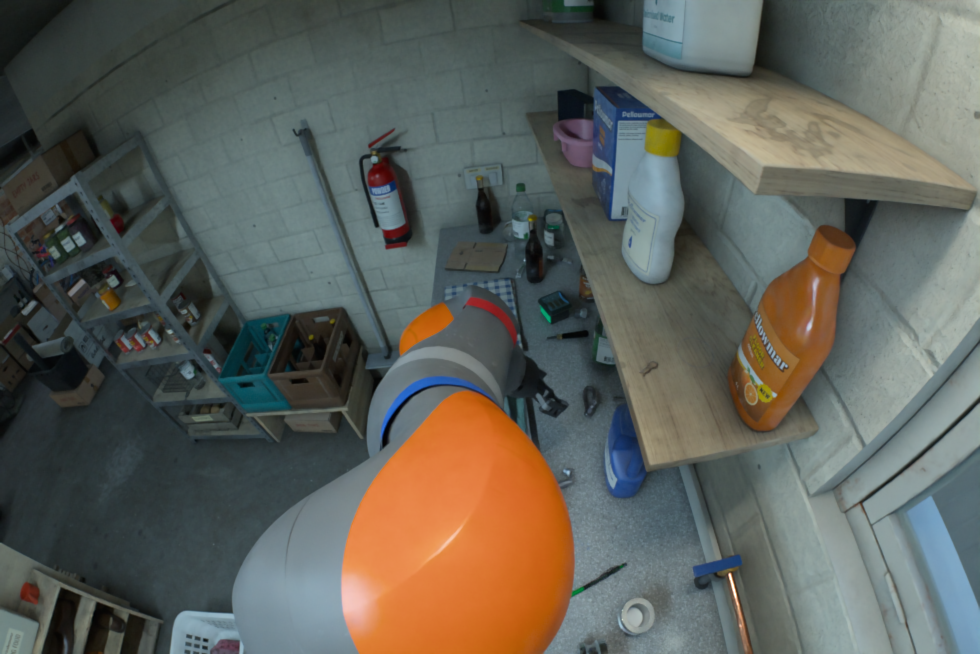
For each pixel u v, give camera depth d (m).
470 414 0.213
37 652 0.634
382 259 1.679
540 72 1.155
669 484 0.772
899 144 0.189
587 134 0.930
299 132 1.189
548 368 1.030
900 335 0.245
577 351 1.058
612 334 0.507
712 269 0.576
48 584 0.822
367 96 1.180
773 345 0.322
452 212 1.536
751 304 0.506
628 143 0.585
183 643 1.105
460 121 1.271
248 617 0.151
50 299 3.153
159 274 1.411
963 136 0.144
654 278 0.551
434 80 1.161
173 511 1.742
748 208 0.478
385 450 0.199
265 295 1.774
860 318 0.297
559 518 0.168
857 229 0.282
